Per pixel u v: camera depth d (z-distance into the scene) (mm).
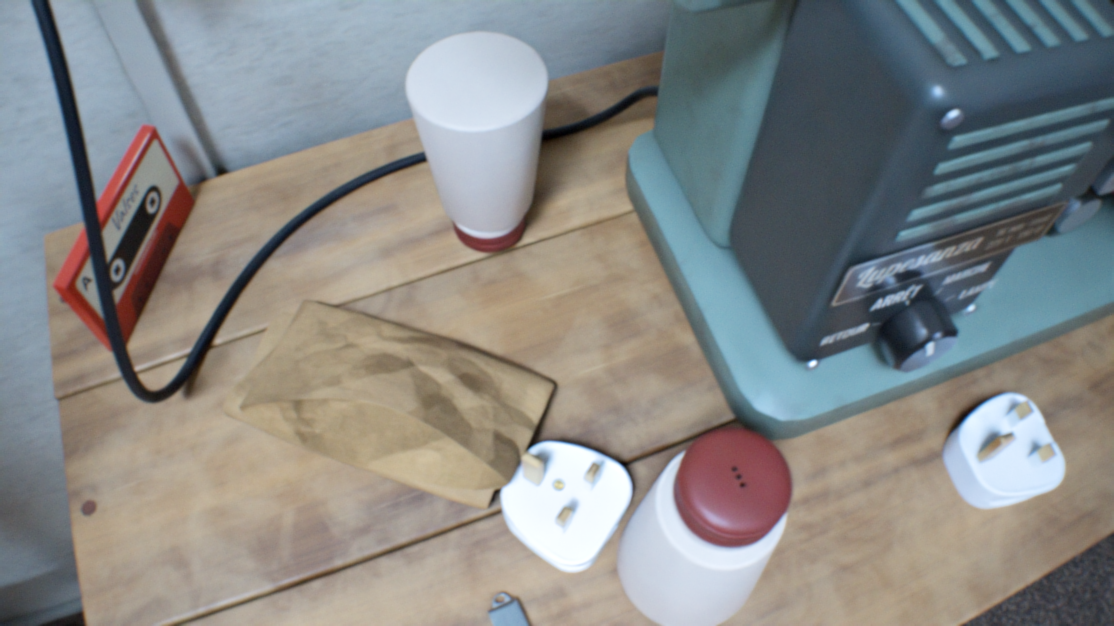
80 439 380
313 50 440
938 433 391
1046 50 212
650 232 419
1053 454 343
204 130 453
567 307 424
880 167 233
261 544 357
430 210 455
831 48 238
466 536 362
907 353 306
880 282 279
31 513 713
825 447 387
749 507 259
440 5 449
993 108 211
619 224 452
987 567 356
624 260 440
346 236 445
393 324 397
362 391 343
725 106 322
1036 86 211
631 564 330
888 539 364
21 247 461
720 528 258
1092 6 224
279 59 435
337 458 361
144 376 398
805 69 256
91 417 386
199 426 386
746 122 314
